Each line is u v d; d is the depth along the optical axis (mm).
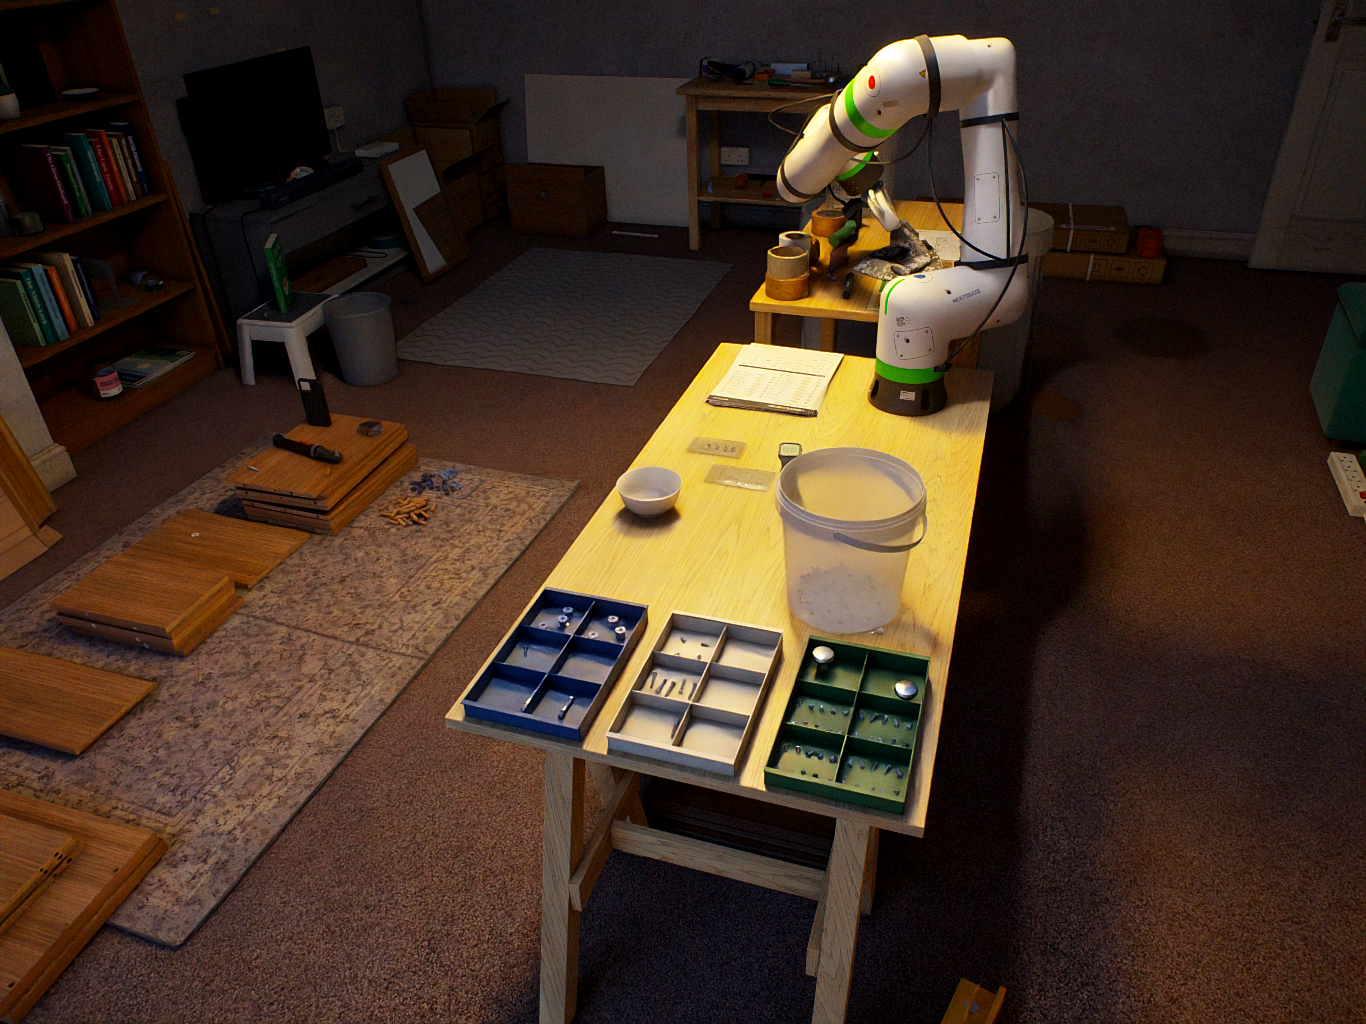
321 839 1885
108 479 3068
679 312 4125
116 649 2364
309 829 1906
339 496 2767
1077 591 2474
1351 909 1706
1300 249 4297
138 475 3085
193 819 1924
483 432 3270
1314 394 3219
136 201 3321
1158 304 4076
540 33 4963
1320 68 3939
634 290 4360
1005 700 2155
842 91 1903
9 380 2853
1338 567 2531
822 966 1365
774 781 1141
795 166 2074
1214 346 3708
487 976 1640
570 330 3989
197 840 1881
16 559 2672
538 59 5035
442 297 4352
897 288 1825
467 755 2058
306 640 2374
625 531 1602
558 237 5047
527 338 3929
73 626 2411
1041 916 1709
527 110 5163
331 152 4304
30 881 1701
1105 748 2031
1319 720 2082
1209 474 2932
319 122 4202
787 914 1724
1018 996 1589
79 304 3185
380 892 1783
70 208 3100
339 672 2275
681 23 4731
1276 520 2718
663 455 1810
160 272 3598
